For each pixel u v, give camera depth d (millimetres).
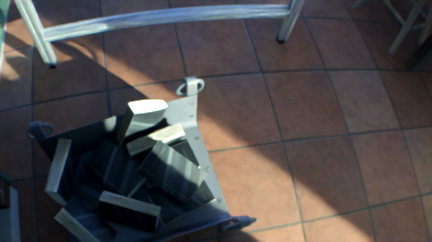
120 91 1345
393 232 1197
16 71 1380
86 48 1400
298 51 1395
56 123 1316
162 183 1080
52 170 1051
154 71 1366
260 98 1334
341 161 1269
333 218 1215
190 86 1056
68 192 1110
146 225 1097
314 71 1369
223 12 1183
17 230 1190
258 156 1275
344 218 1214
